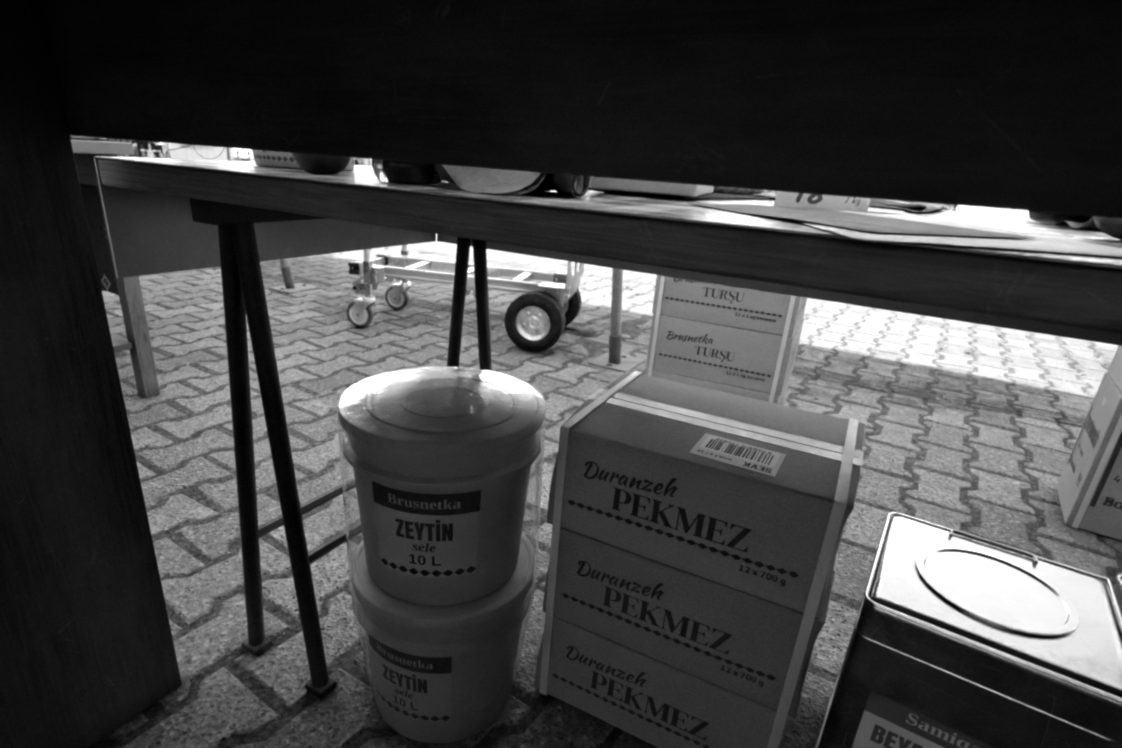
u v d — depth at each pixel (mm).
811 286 354
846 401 2276
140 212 751
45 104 613
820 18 283
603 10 331
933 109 272
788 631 713
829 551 655
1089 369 2912
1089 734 577
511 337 2583
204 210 670
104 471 745
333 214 530
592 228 412
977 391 2480
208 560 1192
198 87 516
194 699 895
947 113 270
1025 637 622
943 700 646
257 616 955
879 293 336
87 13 564
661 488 733
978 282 312
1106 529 1475
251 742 838
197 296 3134
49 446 687
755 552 703
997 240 357
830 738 735
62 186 641
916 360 2863
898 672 665
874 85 280
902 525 810
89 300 688
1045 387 2601
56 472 700
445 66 390
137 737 831
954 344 3202
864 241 335
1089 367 2941
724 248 371
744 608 731
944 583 696
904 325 3556
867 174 291
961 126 269
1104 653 607
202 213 673
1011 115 259
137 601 821
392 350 2497
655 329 1861
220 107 509
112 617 797
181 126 542
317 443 1683
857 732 711
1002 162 265
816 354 2850
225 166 657
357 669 966
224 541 1245
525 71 364
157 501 1370
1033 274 300
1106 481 1450
